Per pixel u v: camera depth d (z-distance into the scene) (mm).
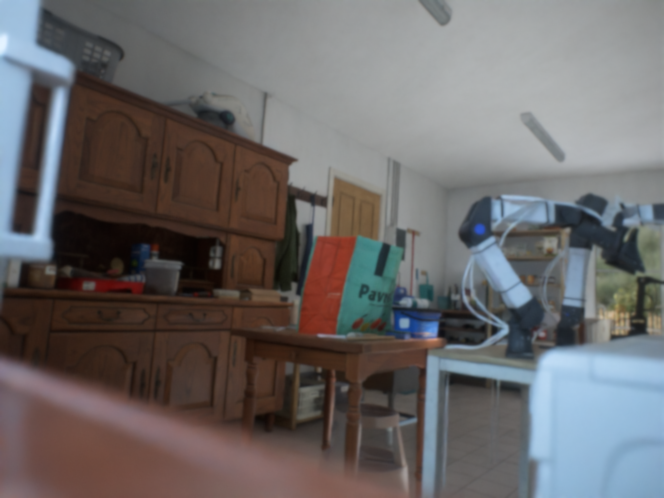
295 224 3912
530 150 4835
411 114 4117
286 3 2675
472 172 5743
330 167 4504
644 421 513
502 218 1308
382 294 2027
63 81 712
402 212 5599
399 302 2076
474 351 1343
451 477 2580
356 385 1738
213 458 185
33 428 209
